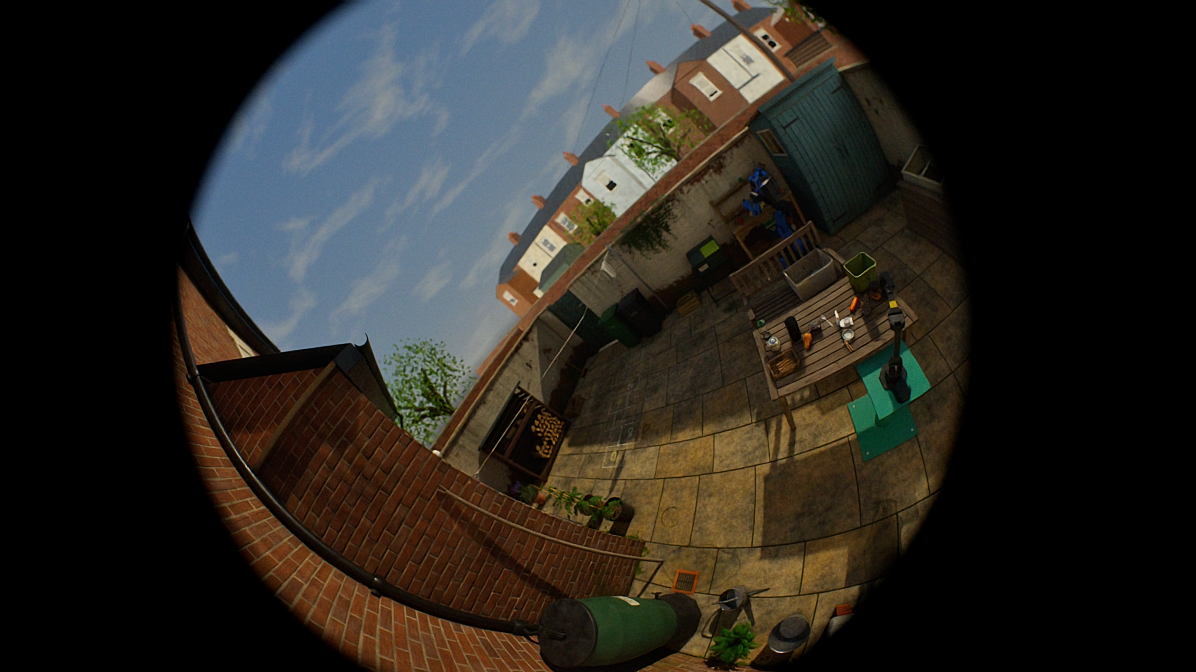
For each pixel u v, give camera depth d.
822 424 1.115
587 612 0.592
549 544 1.257
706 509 1.513
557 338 6.372
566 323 6.090
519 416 4.566
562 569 1.174
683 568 1.172
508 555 1.066
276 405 0.588
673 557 1.331
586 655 0.342
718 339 2.997
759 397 1.887
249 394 0.444
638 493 2.261
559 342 6.349
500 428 4.263
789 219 2.348
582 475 3.251
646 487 2.249
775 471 1.249
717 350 2.882
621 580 1.312
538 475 3.771
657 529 1.706
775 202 1.930
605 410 4.140
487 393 4.494
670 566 1.268
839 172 1.242
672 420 2.736
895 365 0.424
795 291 1.708
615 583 1.271
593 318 5.670
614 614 0.606
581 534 1.428
